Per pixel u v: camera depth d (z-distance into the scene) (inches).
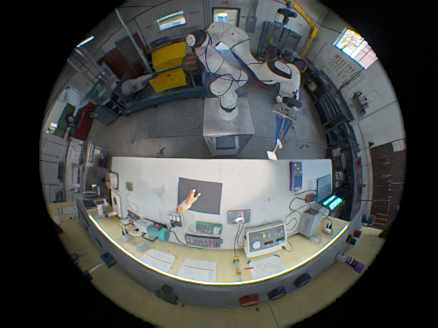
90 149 30.41
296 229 21.18
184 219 22.74
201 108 68.58
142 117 68.38
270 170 25.70
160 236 16.31
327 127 70.23
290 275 3.41
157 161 25.86
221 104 25.09
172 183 24.74
